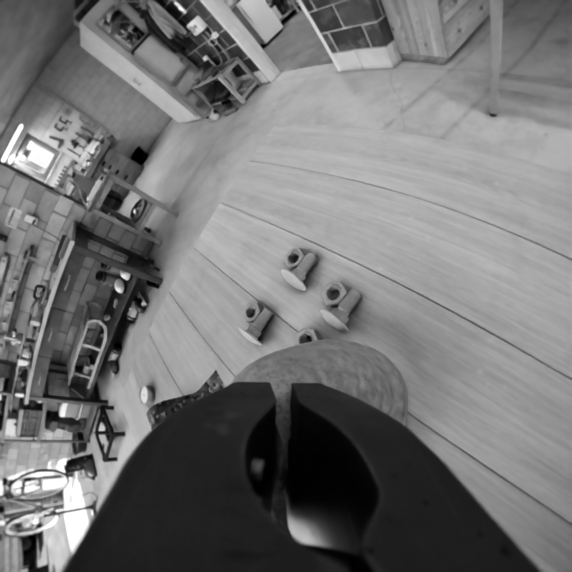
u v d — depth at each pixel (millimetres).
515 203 202
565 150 680
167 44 2056
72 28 2227
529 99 815
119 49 1885
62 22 1870
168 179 2865
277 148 455
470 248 222
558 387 136
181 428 50
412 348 227
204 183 2228
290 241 358
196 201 2188
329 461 58
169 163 3100
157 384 430
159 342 464
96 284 2143
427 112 1159
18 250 1478
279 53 2639
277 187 413
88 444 2201
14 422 1716
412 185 280
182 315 445
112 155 3443
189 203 2258
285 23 3228
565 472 109
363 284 279
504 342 178
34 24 1422
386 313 254
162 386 419
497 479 138
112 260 1683
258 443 60
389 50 1302
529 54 844
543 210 181
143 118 3915
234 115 2482
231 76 2341
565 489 104
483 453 155
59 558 2113
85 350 2271
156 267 2157
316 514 61
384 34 1199
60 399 1683
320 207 348
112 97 3322
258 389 86
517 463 134
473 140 964
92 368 2000
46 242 1646
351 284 287
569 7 718
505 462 140
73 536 1968
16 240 1440
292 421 90
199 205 2127
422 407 202
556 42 751
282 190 404
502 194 212
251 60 2096
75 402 1807
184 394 380
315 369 132
